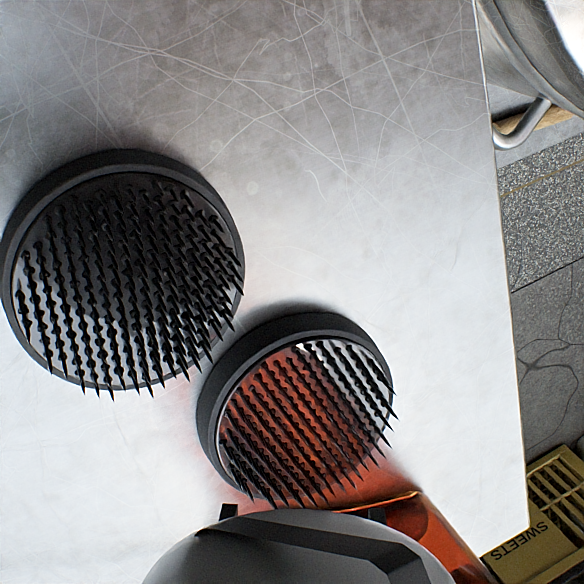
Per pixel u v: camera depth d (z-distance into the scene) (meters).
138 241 0.207
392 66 0.238
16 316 0.210
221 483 0.284
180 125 0.219
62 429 0.247
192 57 0.212
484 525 0.363
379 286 0.273
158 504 0.276
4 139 0.201
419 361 0.297
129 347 0.219
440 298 0.287
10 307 0.209
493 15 0.333
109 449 0.257
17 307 0.209
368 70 0.235
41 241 0.203
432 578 0.141
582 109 0.373
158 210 0.213
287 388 0.259
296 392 0.250
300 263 0.256
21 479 0.248
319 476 0.271
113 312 0.221
